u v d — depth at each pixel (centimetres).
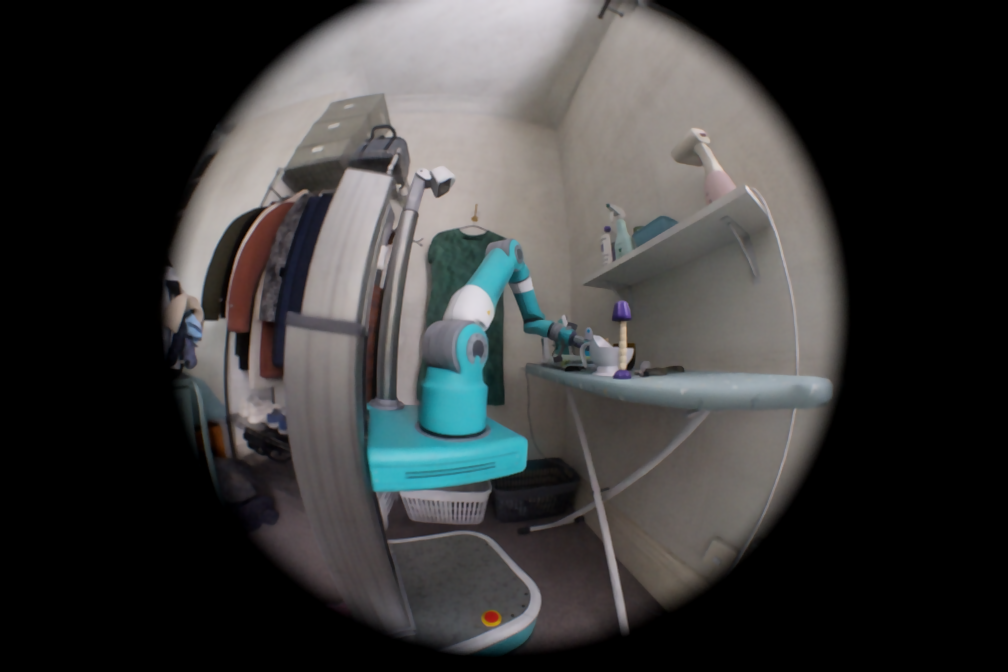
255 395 74.5
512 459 34.4
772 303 26.3
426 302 124.1
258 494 40.8
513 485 110.4
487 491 81.4
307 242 65.0
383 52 78.0
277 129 78.9
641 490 56.0
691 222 36.2
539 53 93.1
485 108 152.0
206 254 57.3
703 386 23.6
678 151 39.0
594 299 112.8
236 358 62.6
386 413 41.5
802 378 12.0
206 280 38.7
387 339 48.1
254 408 58.1
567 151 146.1
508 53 95.0
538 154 157.9
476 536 50.7
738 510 20.2
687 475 40.5
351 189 24.5
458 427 34.3
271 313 55.9
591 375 52.3
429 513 75.1
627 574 37.4
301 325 19.1
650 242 50.8
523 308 70.1
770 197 23.0
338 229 23.5
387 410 43.7
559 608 28.5
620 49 57.0
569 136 140.5
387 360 47.4
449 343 36.6
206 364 50.9
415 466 26.1
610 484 73.8
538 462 117.1
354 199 24.8
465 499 78.8
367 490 20.0
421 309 123.0
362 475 20.1
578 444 108.5
